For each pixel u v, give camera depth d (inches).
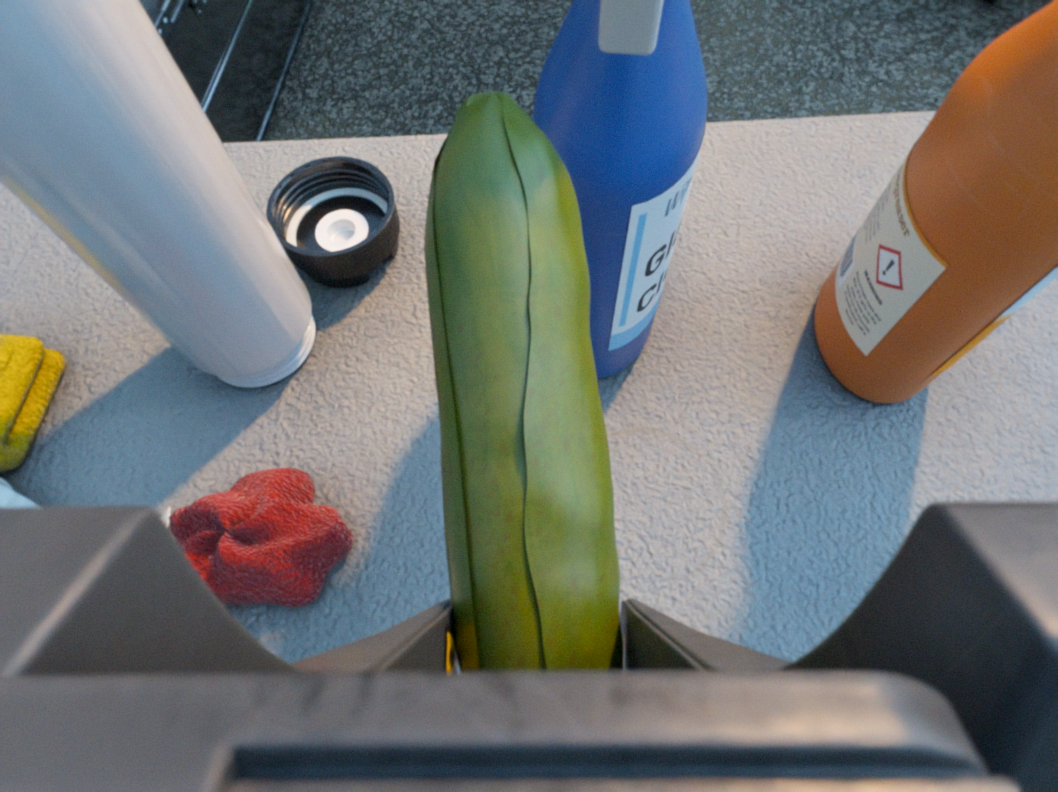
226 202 9.61
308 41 60.63
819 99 56.16
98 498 12.43
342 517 12.17
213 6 47.56
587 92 7.80
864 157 15.47
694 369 13.27
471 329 4.91
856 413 12.80
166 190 8.59
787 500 12.11
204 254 9.66
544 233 4.98
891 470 12.31
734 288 14.05
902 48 58.44
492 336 4.86
